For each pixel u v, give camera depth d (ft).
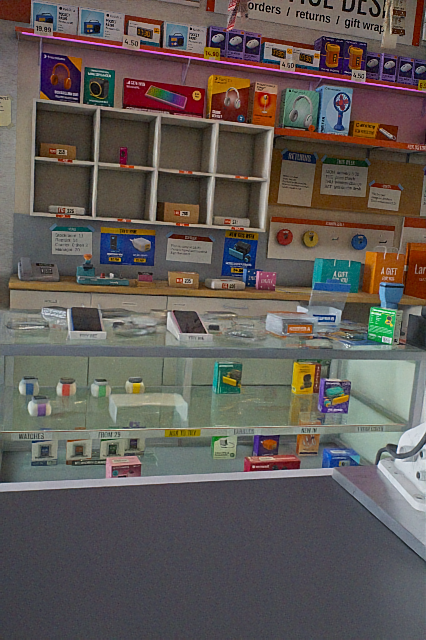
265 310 10.974
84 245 11.200
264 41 11.432
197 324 5.692
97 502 2.678
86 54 10.679
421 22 12.169
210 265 11.885
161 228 11.513
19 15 10.301
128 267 11.482
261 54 11.069
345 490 2.991
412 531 2.509
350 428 5.972
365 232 12.577
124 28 10.762
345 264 11.866
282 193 12.002
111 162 11.070
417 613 2.072
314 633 1.931
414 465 2.922
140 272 10.538
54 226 11.004
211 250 11.833
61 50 10.565
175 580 2.153
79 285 10.009
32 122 9.799
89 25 10.142
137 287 10.318
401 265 12.194
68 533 2.407
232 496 2.834
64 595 2.024
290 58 11.102
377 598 2.138
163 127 11.198
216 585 2.142
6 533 2.373
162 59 10.976
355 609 2.068
